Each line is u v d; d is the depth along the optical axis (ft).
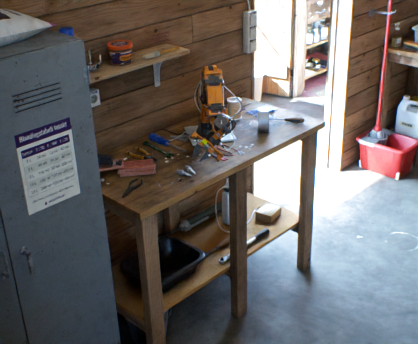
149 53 8.881
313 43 19.948
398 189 13.930
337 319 10.102
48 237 7.208
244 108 10.767
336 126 14.371
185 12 9.688
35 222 7.010
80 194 7.360
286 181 14.414
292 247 11.987
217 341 9.718
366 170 14.804
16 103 6.386
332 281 11.002
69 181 7.182
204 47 10.227
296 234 12.393
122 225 10.094
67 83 6.761
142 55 9.001
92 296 8.013
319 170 14.870
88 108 7.066
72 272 7.640
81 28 8.407
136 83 9.402
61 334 7.819
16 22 6.539
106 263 8.017
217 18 10.242
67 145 7.008
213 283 11.042
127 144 9.540
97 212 7.640
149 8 9.149
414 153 14.398
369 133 14.820
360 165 14.915
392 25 14.526
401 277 11.051
